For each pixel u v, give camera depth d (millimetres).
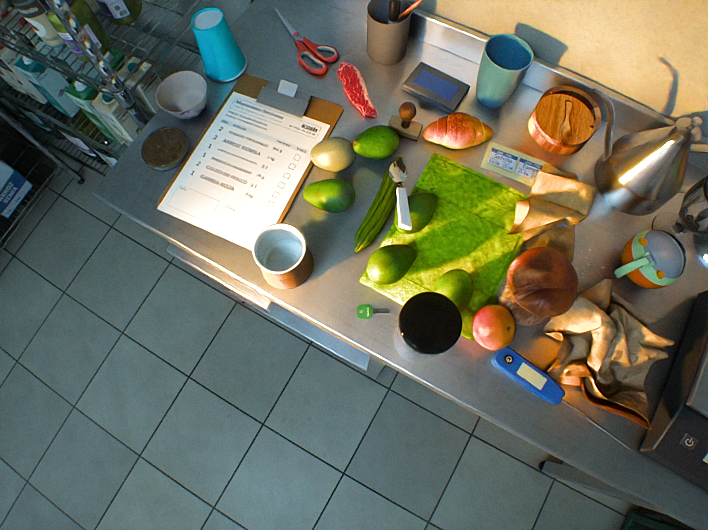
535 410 613
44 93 1122
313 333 1361
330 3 862
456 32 771
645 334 580
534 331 649
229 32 745
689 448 542
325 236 707
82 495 1398
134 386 1515
